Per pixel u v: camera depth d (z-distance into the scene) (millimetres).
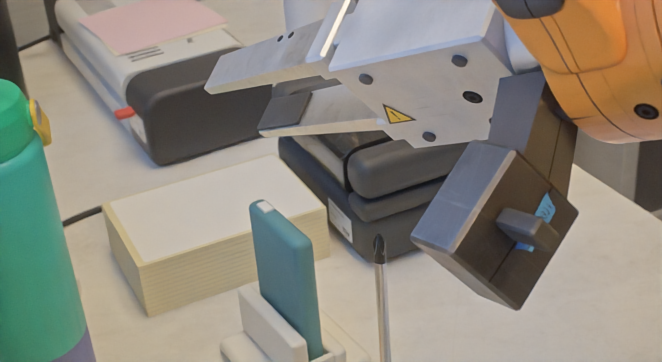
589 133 360
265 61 483
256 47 500
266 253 687
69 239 881
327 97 511
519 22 335
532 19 331
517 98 365
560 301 765
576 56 331
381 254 496
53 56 1220
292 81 891
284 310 694
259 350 723
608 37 319
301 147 892
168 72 972
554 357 713
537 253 351
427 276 802
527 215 328
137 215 818
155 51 1017
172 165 978
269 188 839
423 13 402
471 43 373
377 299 512
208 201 828
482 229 335
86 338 702
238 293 724
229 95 968
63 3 1155
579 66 333
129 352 748
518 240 338
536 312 756
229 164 972
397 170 774
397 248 810
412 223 805
